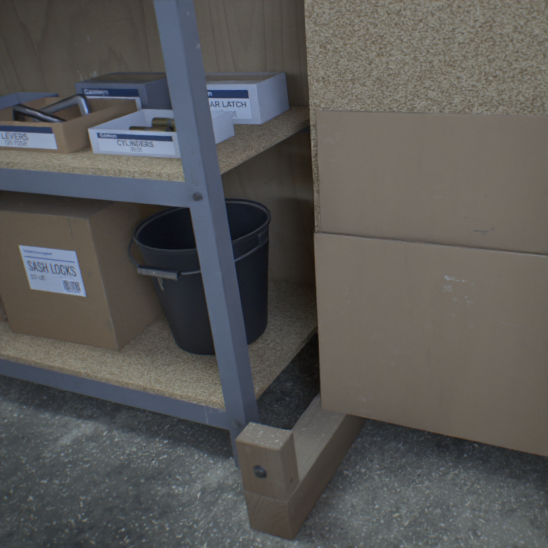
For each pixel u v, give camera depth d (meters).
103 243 1.178
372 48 0.978
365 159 1.003
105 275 1.187
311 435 1.052
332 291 1.050
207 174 0.916
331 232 1.055
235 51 1.294
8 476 1.117
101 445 1.172
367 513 0.989
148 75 1.310
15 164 1.056
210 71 1.332
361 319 1.041
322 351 1.083
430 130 0.953
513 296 0.935
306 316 1.295
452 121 0.937
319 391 1.156
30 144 1.100
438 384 1.013
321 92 1.026
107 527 1.000
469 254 0.947
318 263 1.049
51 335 1.281
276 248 1.422
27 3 1.454
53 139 1.076
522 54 0.897
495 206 0.941
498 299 0.945
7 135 1.114
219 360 1.025
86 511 1.032
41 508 1.045
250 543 0.954
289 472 0.927
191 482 1.073
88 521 1.014
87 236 1.153
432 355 1.006
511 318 0.944
